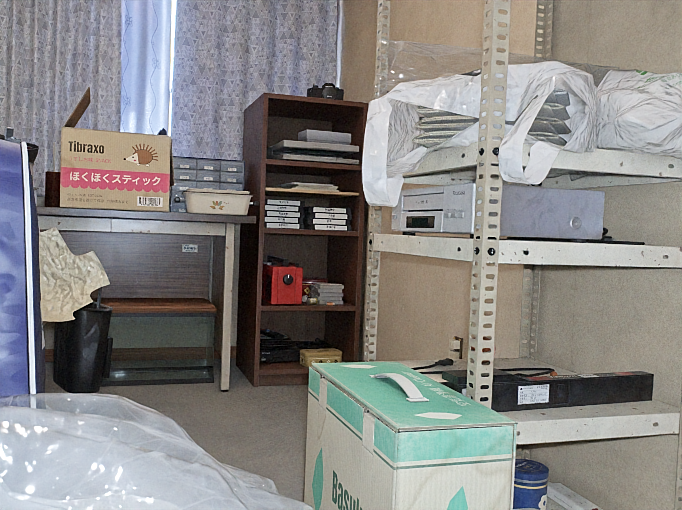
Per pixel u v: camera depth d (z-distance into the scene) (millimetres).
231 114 3266
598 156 1176
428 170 1321
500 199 1119
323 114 3171
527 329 1773
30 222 801
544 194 1228
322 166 2902
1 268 785
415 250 1370
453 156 1223
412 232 1505
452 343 2164
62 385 2236
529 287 1770
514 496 1411
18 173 806
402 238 1434
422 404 1053
